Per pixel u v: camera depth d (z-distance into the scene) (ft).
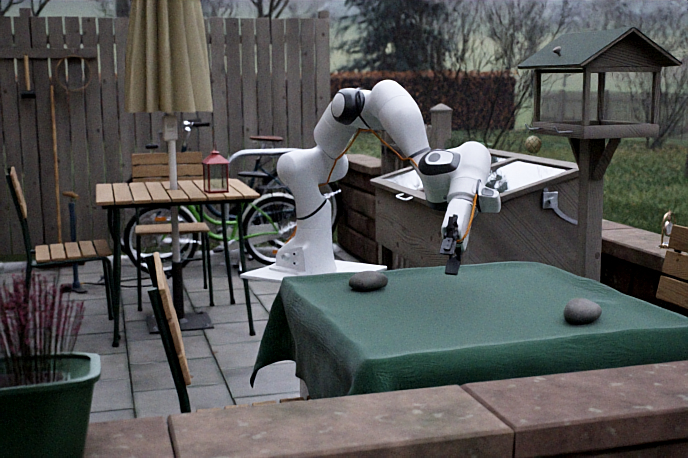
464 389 5.720
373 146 56.952
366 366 5.953
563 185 10.987
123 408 12.057
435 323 6.949
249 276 9.312
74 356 4.947
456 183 7.304
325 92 23.303
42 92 21.499
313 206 9.236
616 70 9.007
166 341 6.377
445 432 4.982
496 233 10.851
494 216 10.809
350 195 22.496
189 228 17.484
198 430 5.049
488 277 8.536
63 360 4.940
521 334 6.624
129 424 5.149
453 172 7.396
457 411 5.295
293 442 4.867
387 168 20.021
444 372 6.048
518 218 10.896
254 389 12.744
